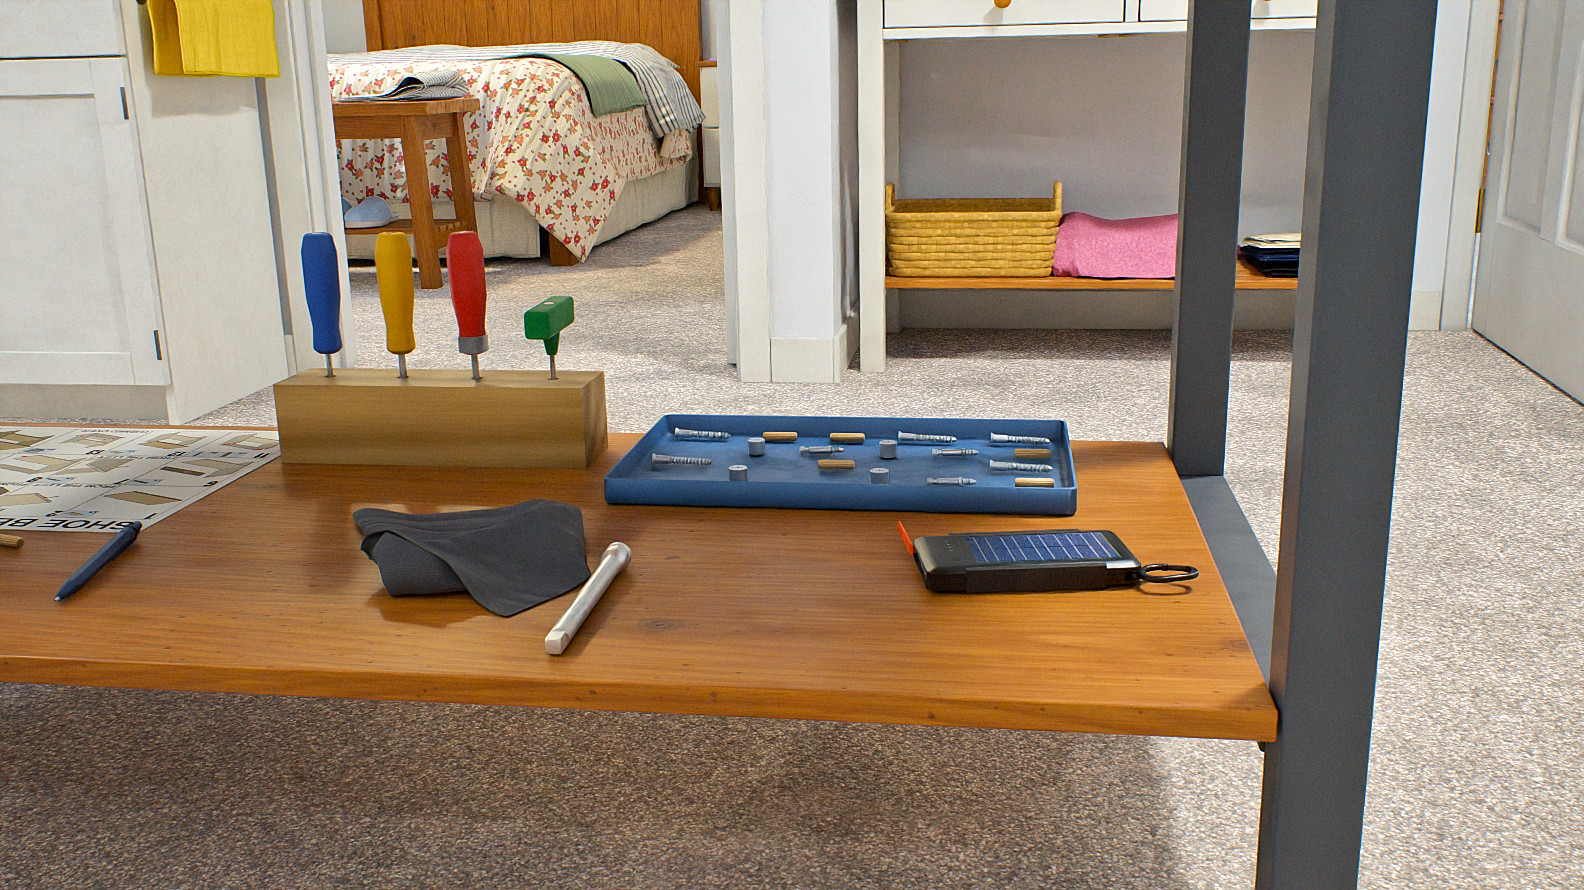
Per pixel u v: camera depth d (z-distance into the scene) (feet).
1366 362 2.194
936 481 3.623
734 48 8.091
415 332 10.513
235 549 3.299
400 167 13.849
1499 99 9.192
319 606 2.931
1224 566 3.216
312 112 8.729
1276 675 2.426
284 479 3.867
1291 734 2.366
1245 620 2.905
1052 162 9.847
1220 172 3.719
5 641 2.782
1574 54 7.821
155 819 3.648
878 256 8.598
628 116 15.850
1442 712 4.084
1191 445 3.913
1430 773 3.739
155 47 7.377
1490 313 9.250
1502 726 3.991
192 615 2.897
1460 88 9.342
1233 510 3.614
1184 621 2.753
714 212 18.894
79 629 2.835
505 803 3.689
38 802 3.747
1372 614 2.294
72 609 2.944
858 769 3.827
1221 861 3.350
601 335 10.229
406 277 3.931
